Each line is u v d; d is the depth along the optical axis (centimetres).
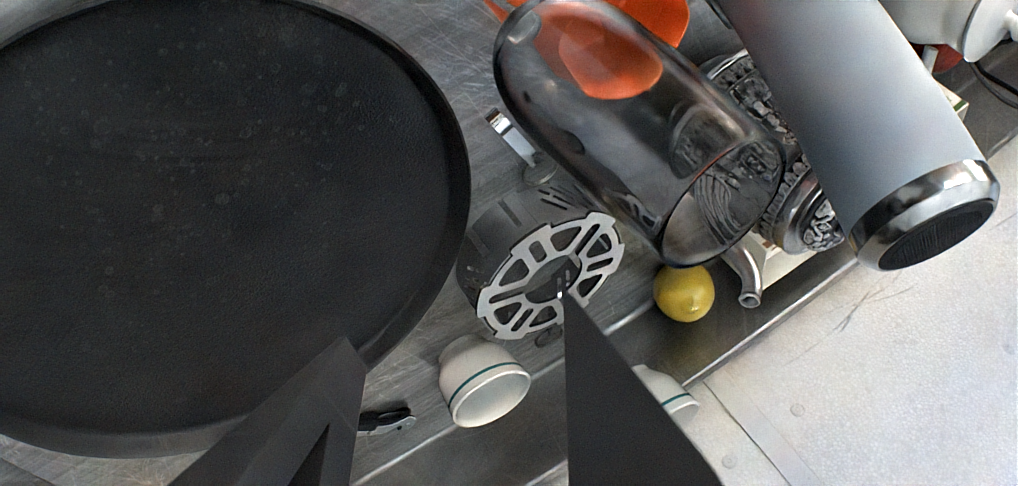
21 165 27.7
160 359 40.7
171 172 32.8
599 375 10.1
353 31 33.0
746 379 68.2
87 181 30.3
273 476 11.0
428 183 43.2
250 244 38.8
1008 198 74.1
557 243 56.0
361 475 65.4
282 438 11.4
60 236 31.3
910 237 28.1
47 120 27.2
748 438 64.5
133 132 30.2
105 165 30.4
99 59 26.9
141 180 32.1
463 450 65.9
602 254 52.3
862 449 61.2
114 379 39.6
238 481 10.2
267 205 37.7
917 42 49.0
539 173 49.0
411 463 66.0
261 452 10.8
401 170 41.3
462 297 54.2
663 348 68.6
